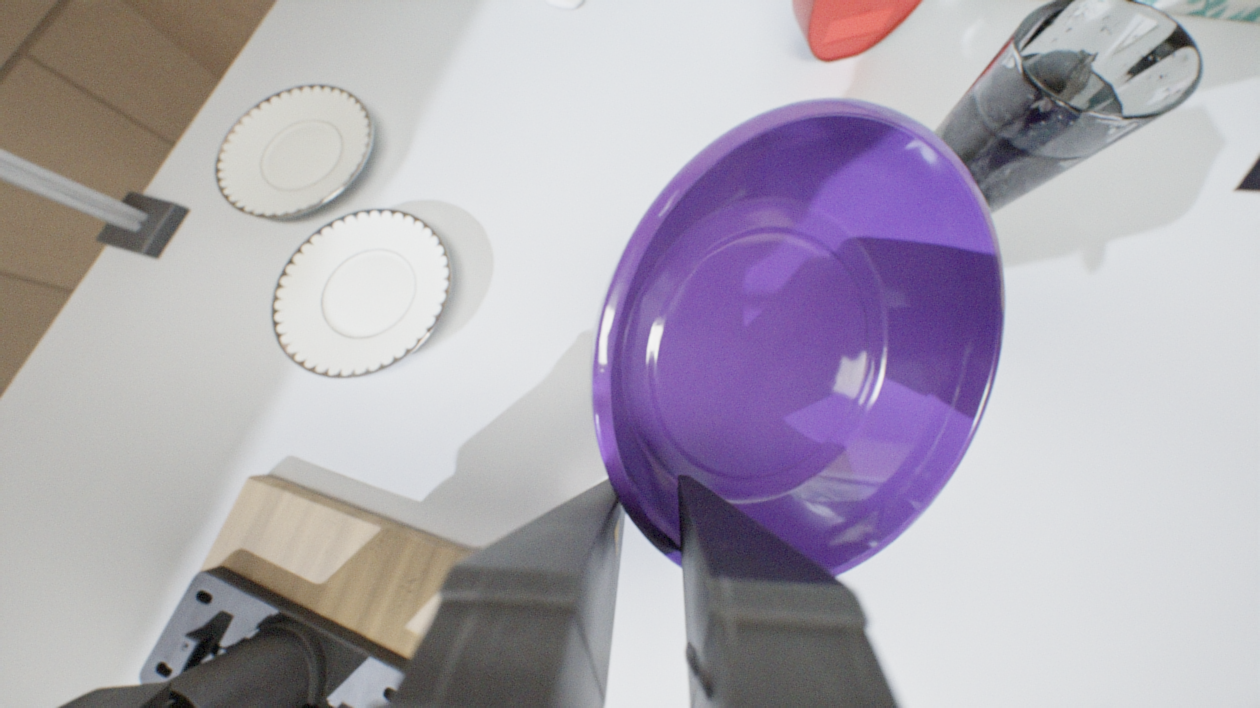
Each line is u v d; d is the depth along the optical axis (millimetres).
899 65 310
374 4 377
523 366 268
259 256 310
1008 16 314
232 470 265
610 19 348
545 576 58
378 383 273
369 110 342
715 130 307
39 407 290
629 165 305
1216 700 194
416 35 362
